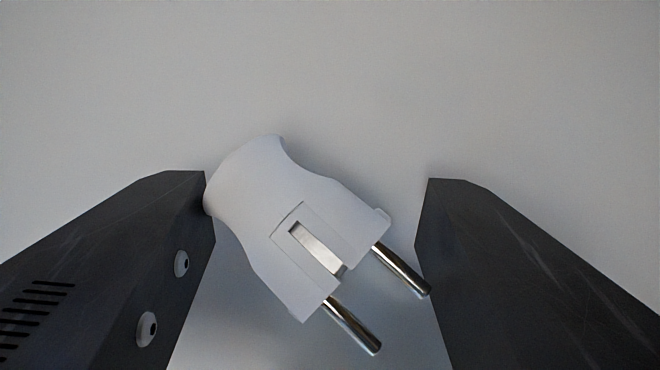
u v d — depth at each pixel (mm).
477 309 67
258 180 84
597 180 120
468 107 121
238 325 112
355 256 78
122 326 57
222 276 113
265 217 82
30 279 62
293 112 118
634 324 60
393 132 119
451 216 84
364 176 117
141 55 118
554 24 124
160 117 117
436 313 90
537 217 118
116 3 120
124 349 58
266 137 92
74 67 117
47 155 114
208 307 112
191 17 120
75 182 114
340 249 78
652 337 58
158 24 119
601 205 119
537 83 122
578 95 122
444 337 84
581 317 61
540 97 122
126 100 117
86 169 114
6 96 116
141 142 116
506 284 66
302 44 121
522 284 67
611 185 120
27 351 51
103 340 52
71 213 113
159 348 71
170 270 75
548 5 125
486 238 78
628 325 60
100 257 67
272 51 120
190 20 120
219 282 113
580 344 56
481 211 87
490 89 121
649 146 122
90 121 116
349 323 91
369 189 117
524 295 64
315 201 82
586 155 120
